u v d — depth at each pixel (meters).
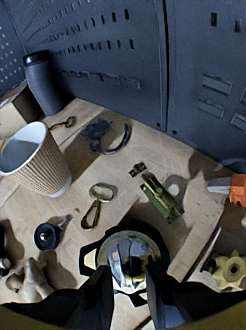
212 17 0.108
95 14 0.144
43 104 0.363
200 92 0.161
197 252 0.158
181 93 0.184
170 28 0.115
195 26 0.095
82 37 0.204
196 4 0.072
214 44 0.100
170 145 0.264
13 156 0.194
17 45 0.363
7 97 0.335
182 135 0.248
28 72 0.269
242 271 0.084
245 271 0.083
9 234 0.204
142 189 0.223
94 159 0.273
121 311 0.125
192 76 0.151
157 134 0.285
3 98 0.352
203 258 0.139
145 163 0.251
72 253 0.181
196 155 0.243
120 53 0.193
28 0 0.144
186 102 0.190
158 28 0.123
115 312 0.125
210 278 0.122
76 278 0.158
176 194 0.211
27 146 0.216
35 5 0.159
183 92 0.181
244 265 0.087
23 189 0.261
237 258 0.093
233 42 0.083
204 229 0.174
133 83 0.225
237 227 0.163
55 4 0.146
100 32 0.175
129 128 0.306
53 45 0.276
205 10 0.072
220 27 0.079
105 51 0.207
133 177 0.239
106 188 0.227
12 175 0.141
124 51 0.185
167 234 0.181
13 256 0.178
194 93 0.169
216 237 0.149
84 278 0.158
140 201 0.214
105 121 0.311
